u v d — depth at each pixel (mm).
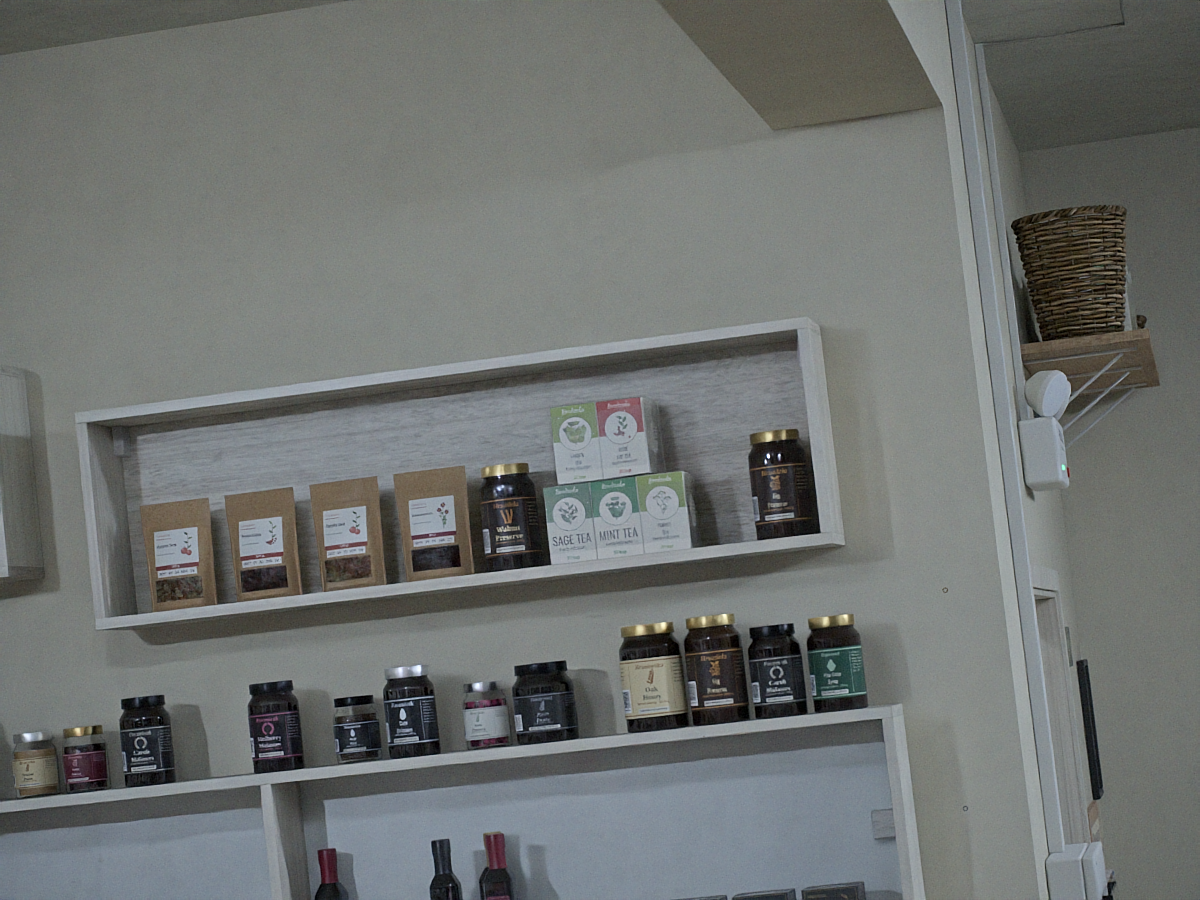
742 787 5094
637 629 4996
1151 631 7641
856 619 5080
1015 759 5019
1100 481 7684
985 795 5025
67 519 5351
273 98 5320
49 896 5313
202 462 5302
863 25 4377
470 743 5193
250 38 5334
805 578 5100
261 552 5139
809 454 5102
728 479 5125
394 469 5236
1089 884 5206
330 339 5278
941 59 5203
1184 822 7601
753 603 5114
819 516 4933
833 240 5121
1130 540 7662
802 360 4951
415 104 5271
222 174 5331
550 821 5152
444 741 5202
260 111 5324
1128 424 7678
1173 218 7684
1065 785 6664
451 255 5245
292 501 5156
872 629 5074
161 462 5316
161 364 5334
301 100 5310
